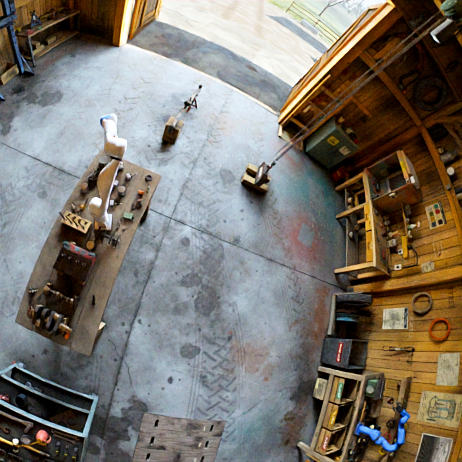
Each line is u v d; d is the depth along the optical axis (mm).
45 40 1939
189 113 3055
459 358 1352
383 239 2992
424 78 2056
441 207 2301
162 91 2964
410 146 3112
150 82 2917
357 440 1656
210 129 3134
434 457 892
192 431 1757
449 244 2047
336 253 3591
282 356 2532
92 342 1112
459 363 1322
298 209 3448
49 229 1781
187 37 3819
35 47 1798
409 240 2731
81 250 1181
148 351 1900
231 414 2005
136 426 1545
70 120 2161
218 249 2599
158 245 2291
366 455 1608
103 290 1252
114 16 2366
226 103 3510
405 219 2734
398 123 3116
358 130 3666
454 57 1429
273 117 4004
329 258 3463
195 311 2251
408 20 1394
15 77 1820
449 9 480
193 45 3781
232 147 3213
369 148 3946
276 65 5136
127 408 1588
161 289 2165
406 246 2413
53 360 1430
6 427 564
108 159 1455
